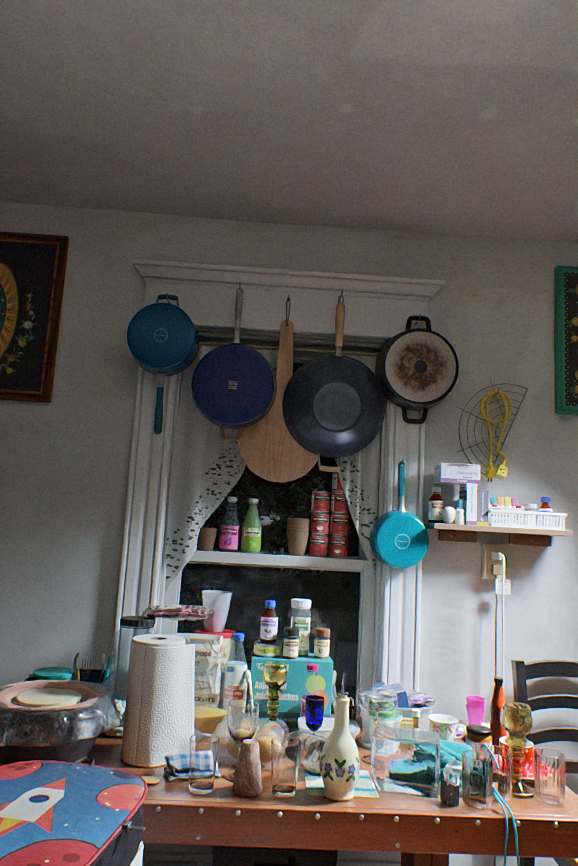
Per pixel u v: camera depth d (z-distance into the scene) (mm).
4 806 1006
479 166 1876
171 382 2164
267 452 2167
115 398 2170
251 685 1803
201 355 2220
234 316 2208
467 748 1577
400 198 2082
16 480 2115
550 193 2000
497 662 2098
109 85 1609
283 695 1841
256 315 2212
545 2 1278
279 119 1701
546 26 1338
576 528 2175
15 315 2181
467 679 2086
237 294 2160
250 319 2209
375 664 2097
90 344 2193
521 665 2024
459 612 2116
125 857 1008
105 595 2074
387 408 2206
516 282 2296
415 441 2174
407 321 2189
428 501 2125
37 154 1941
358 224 2272
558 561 2156
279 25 1381
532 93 1548
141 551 2085
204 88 1600
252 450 2164
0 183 2129
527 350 2260
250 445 2164
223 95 1621
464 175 1929
